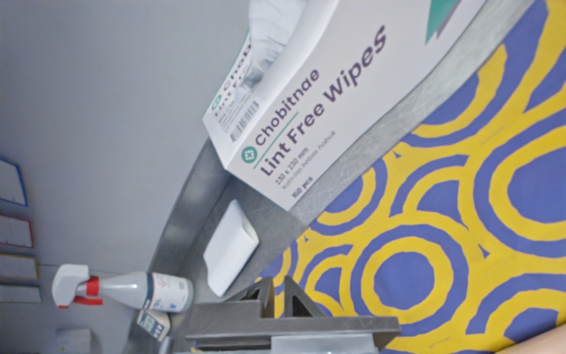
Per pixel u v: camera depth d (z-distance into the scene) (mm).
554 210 86
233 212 279
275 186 187
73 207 245
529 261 99
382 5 84
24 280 296
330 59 97
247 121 133
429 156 128
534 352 84
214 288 303
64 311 415
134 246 364
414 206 141
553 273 91
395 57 103
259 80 122
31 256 269
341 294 187
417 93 123
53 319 417
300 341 75
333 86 114
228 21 145
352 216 174
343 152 173
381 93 124
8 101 143
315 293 206
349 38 90
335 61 99
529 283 101
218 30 148
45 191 206
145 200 295
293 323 76
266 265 250
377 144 152
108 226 303
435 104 117
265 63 114
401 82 118
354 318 75
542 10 85
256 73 117
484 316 120
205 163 254
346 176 175
